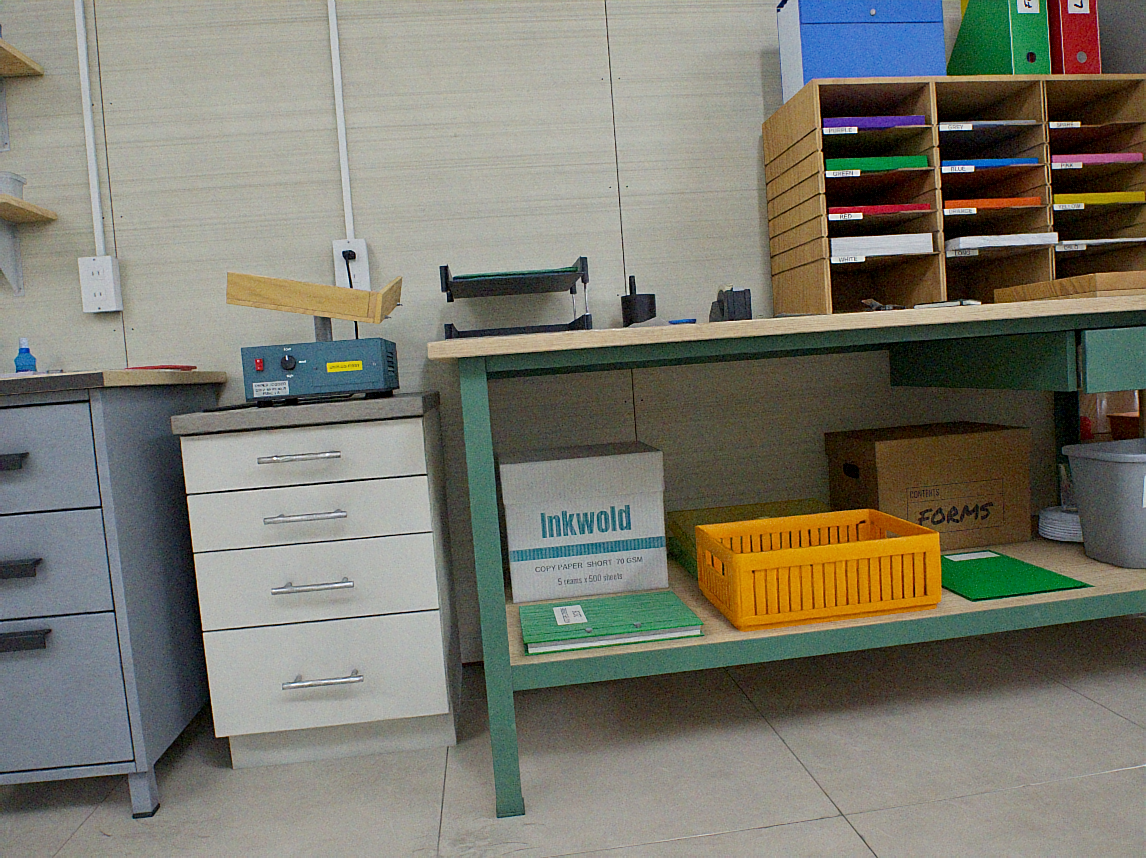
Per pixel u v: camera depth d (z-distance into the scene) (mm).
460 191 1850
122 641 1271
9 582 1246
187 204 1788
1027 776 1243
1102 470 1497
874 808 1196
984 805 1176
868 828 1146
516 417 1897
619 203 1895
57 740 1269
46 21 1730
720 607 1410
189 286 1800
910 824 1146
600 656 1259
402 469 1402
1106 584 1402
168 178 1780
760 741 1440
